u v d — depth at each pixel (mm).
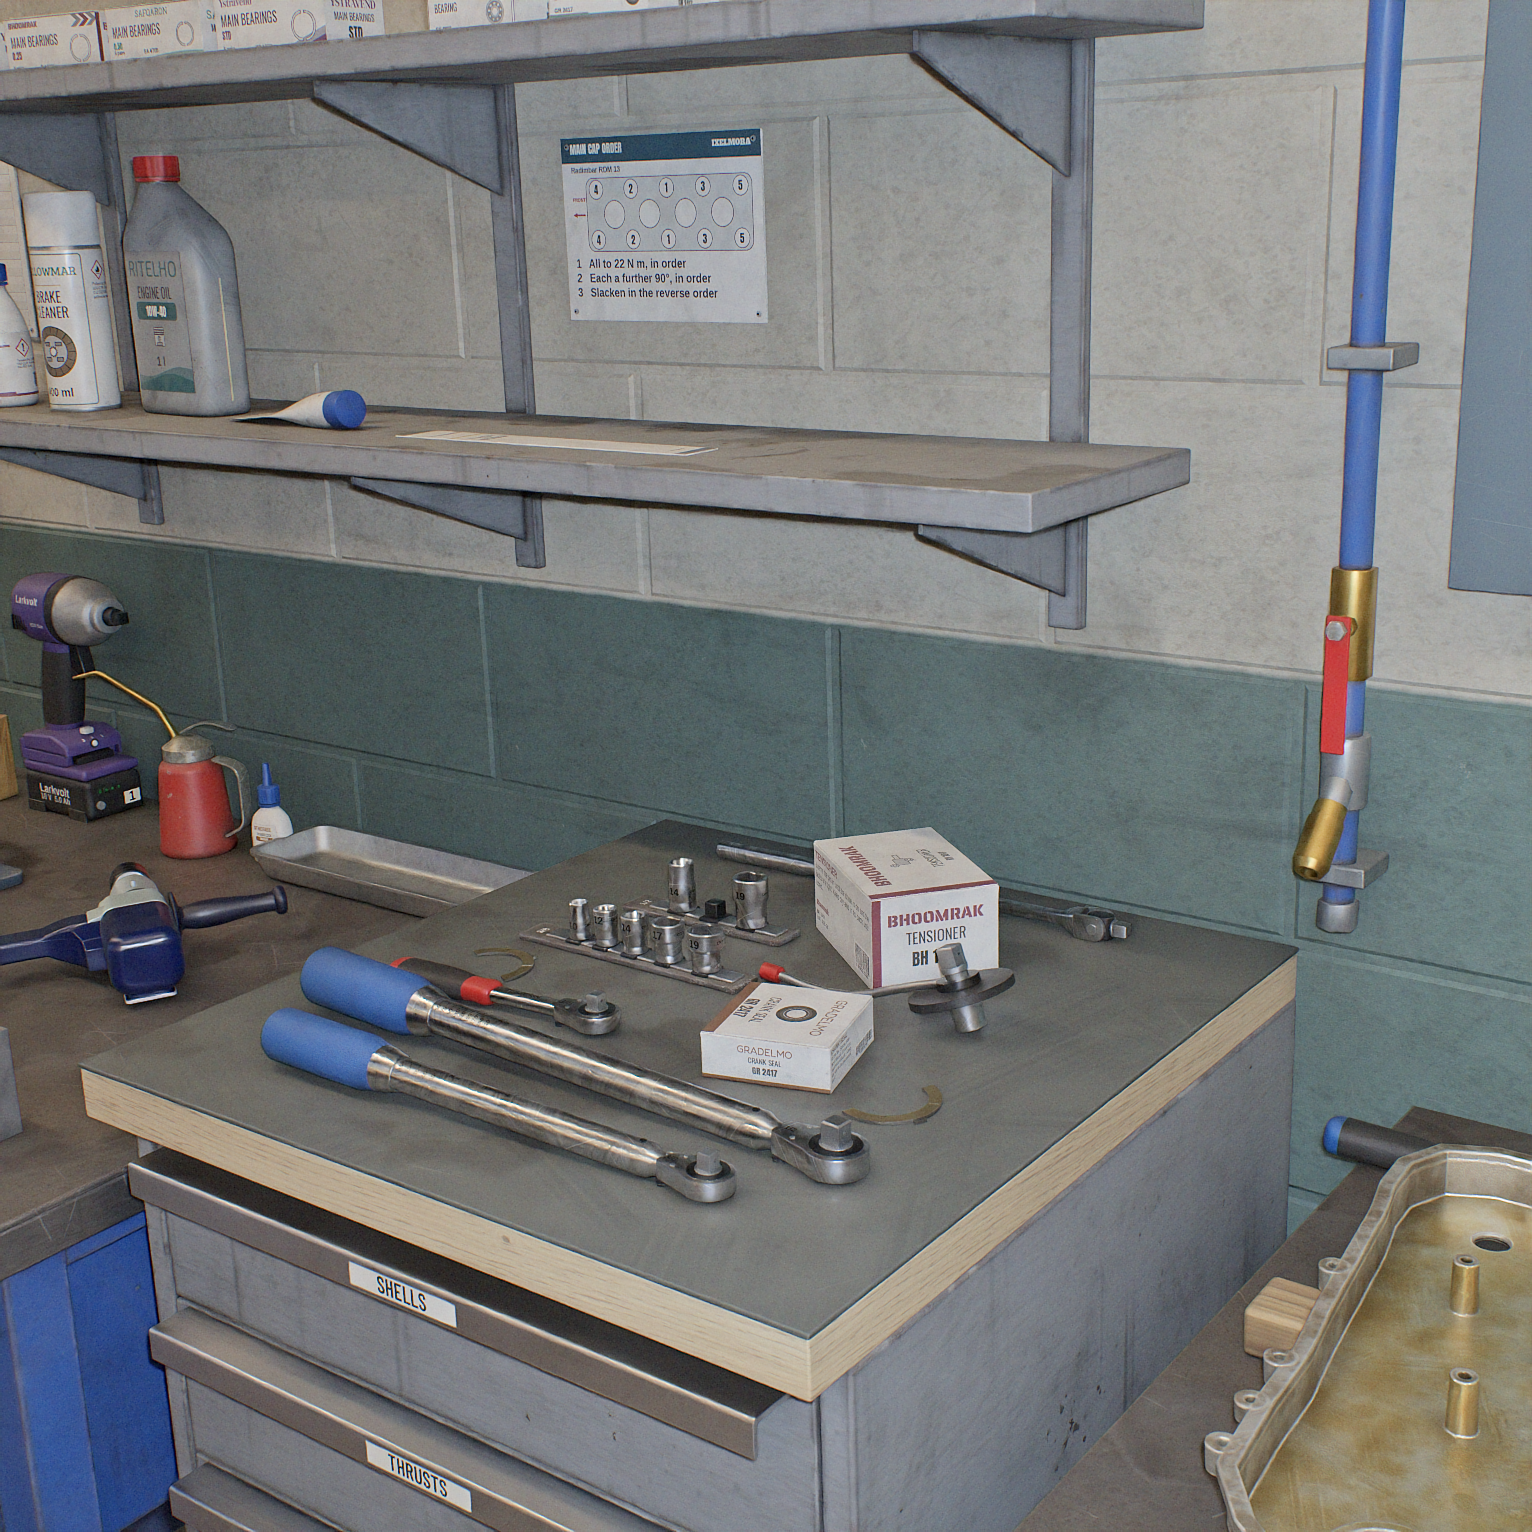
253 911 1819
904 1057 1308
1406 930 1420
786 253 1592
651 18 1323
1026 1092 1253
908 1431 1096
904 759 1645
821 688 1678
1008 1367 1183
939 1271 1100
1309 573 1398
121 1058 1350
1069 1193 1217
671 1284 1050
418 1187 1161
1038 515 1251
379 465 1583
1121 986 1410
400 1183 1168
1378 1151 1342
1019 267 1474
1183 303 1405
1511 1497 961
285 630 2078
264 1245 1271
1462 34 1254
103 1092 1338
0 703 2430
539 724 1889
